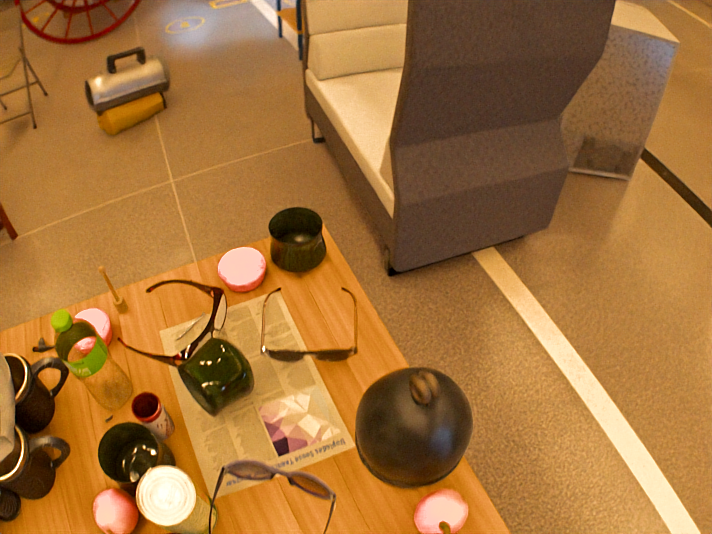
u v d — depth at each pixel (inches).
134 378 28.53
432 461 22.43
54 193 91.04
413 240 68.88
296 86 115.11
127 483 21.25
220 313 30.61
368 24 83.30
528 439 60.56
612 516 52.63
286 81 116.81
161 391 28.08
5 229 80.50
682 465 56.11
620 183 94.67
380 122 76.33
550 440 60.31
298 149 98.51
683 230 86.34
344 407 27.89
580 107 83.94
